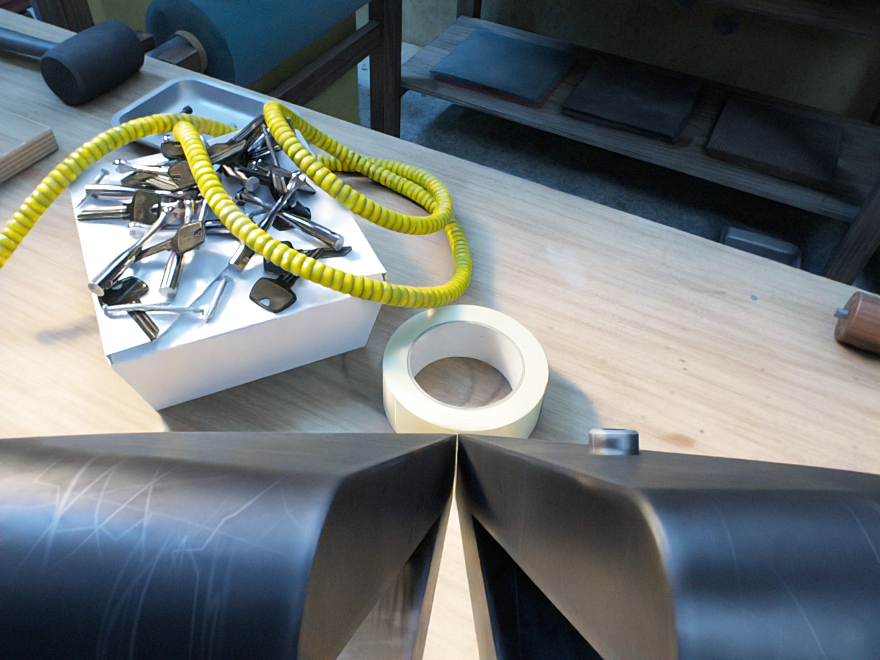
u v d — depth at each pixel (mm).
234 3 947
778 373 541
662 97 2044
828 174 1815
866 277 1917
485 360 533
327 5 1090
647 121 1949
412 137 2278
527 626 74
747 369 543
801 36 2089
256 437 58
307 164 514
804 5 1447
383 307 569
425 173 655
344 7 1139
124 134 549
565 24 2386
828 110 2185
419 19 2622
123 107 752
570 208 670
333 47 1577
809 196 1783
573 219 659
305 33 1070
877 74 2063
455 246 603
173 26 956
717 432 501
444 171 701
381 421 493
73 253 594
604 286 599
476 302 578
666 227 658
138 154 696
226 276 472
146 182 519
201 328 450
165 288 450
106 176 538
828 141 1925
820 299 601
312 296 474
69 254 593
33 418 481
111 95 768
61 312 548
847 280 1781
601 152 2272
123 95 769
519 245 630
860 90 2109
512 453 64
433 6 2563
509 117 1990
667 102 2026
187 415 489
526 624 74
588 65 2205
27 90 766
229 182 546
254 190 542
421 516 69
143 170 523
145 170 523
